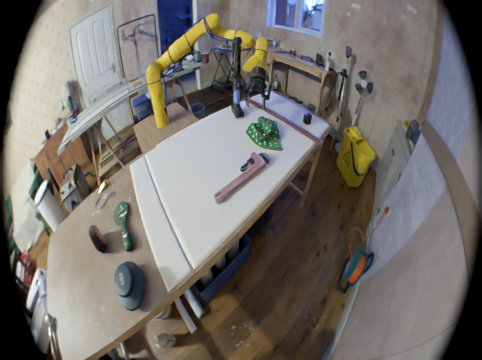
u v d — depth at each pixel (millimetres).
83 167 1580
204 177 549
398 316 269
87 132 1692
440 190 242
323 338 717
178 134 723
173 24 4558
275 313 868
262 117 791
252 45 696
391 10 702
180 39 651
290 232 1255
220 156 623
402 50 836
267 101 1000
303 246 1173
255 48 707
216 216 454
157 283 316
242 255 945
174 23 4563
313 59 2031
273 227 1285
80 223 361
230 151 644
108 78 1689
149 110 2613
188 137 705
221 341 748
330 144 2135
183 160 603
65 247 276
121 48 1641
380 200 1187
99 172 1223
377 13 901
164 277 329
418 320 143
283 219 1335
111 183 507
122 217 406
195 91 3265
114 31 1379
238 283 999
